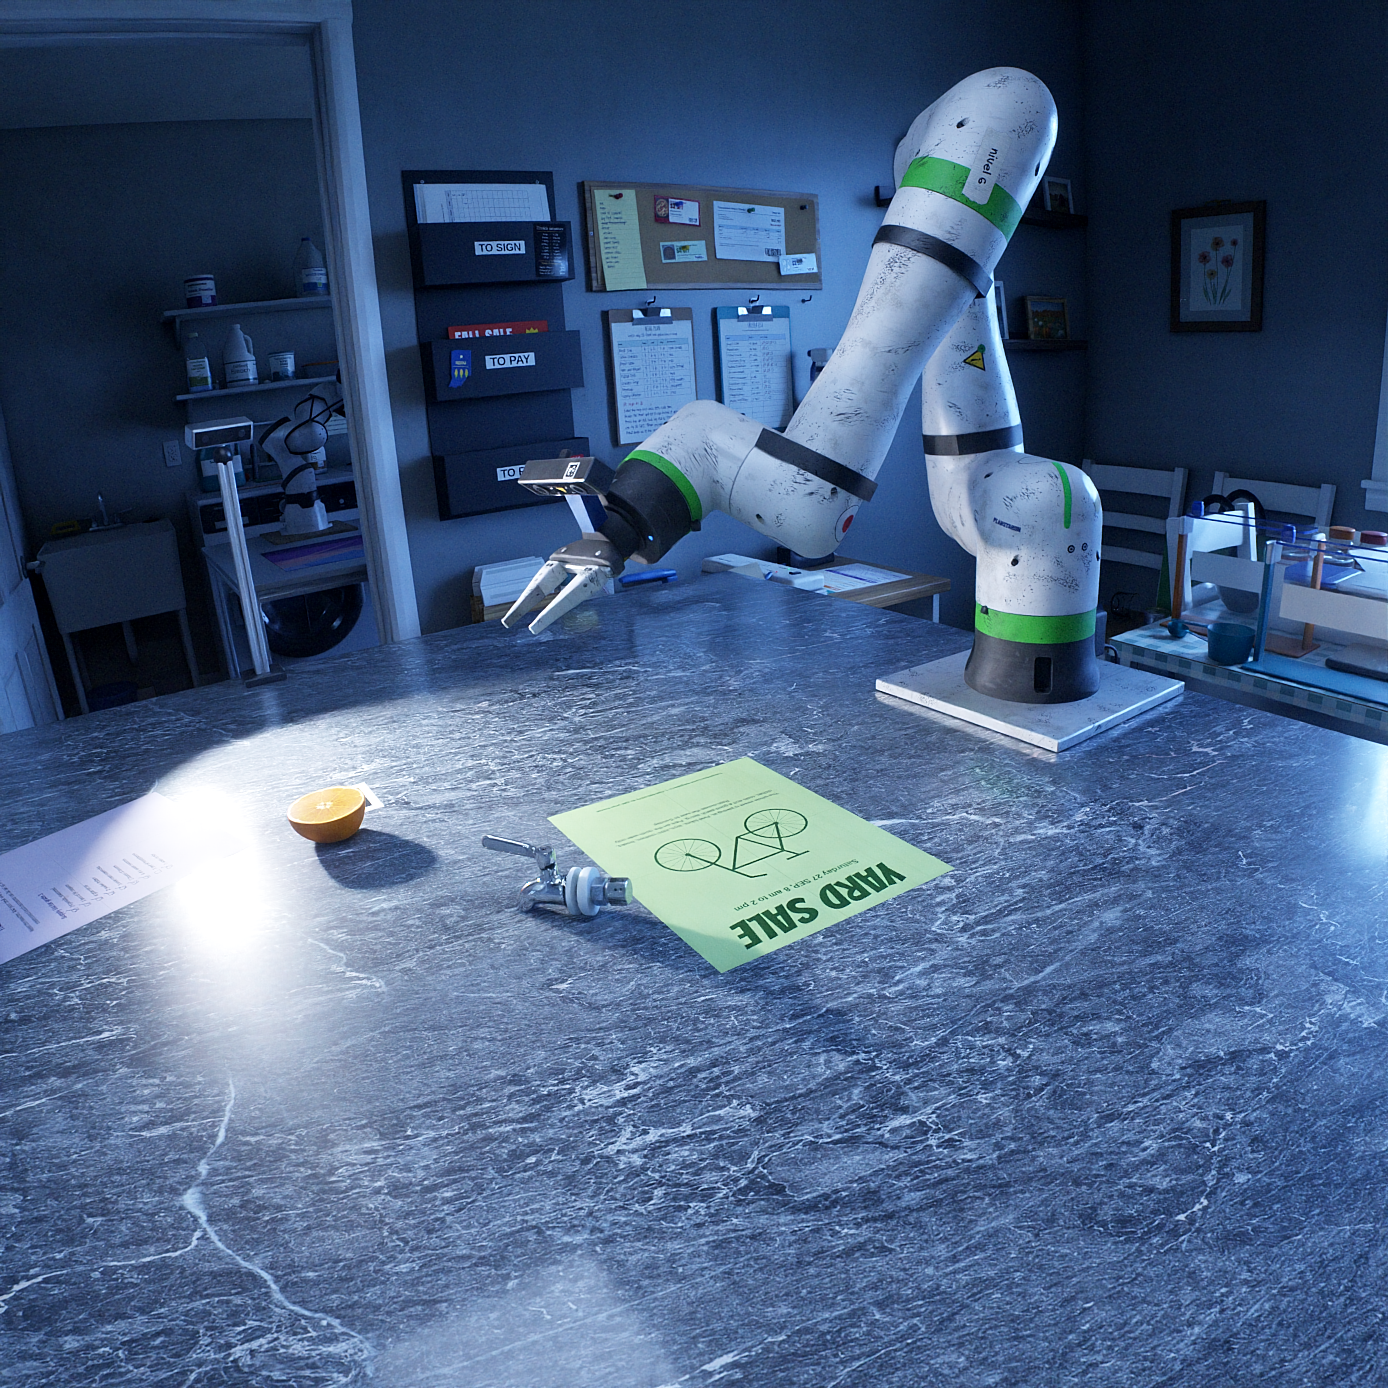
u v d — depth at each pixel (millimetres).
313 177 3945
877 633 1295
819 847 744
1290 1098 432
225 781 952
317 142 1672
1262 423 2501
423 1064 528
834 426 887
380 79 1655
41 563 2270
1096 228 2790
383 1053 538
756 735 977
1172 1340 321
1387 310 2110
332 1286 380
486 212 1829
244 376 3843
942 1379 321
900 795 820
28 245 3412
